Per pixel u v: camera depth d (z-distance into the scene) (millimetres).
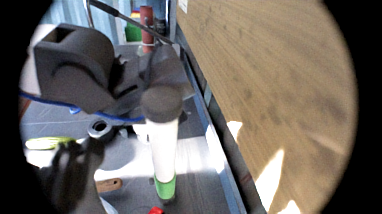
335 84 100
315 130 120
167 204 327
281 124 161
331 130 105
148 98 127
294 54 137
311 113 124
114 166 387
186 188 366
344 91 93
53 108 508
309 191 124
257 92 200
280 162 163
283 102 157
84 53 116
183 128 504
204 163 420
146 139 282
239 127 252
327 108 109
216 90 340
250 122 220
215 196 357
